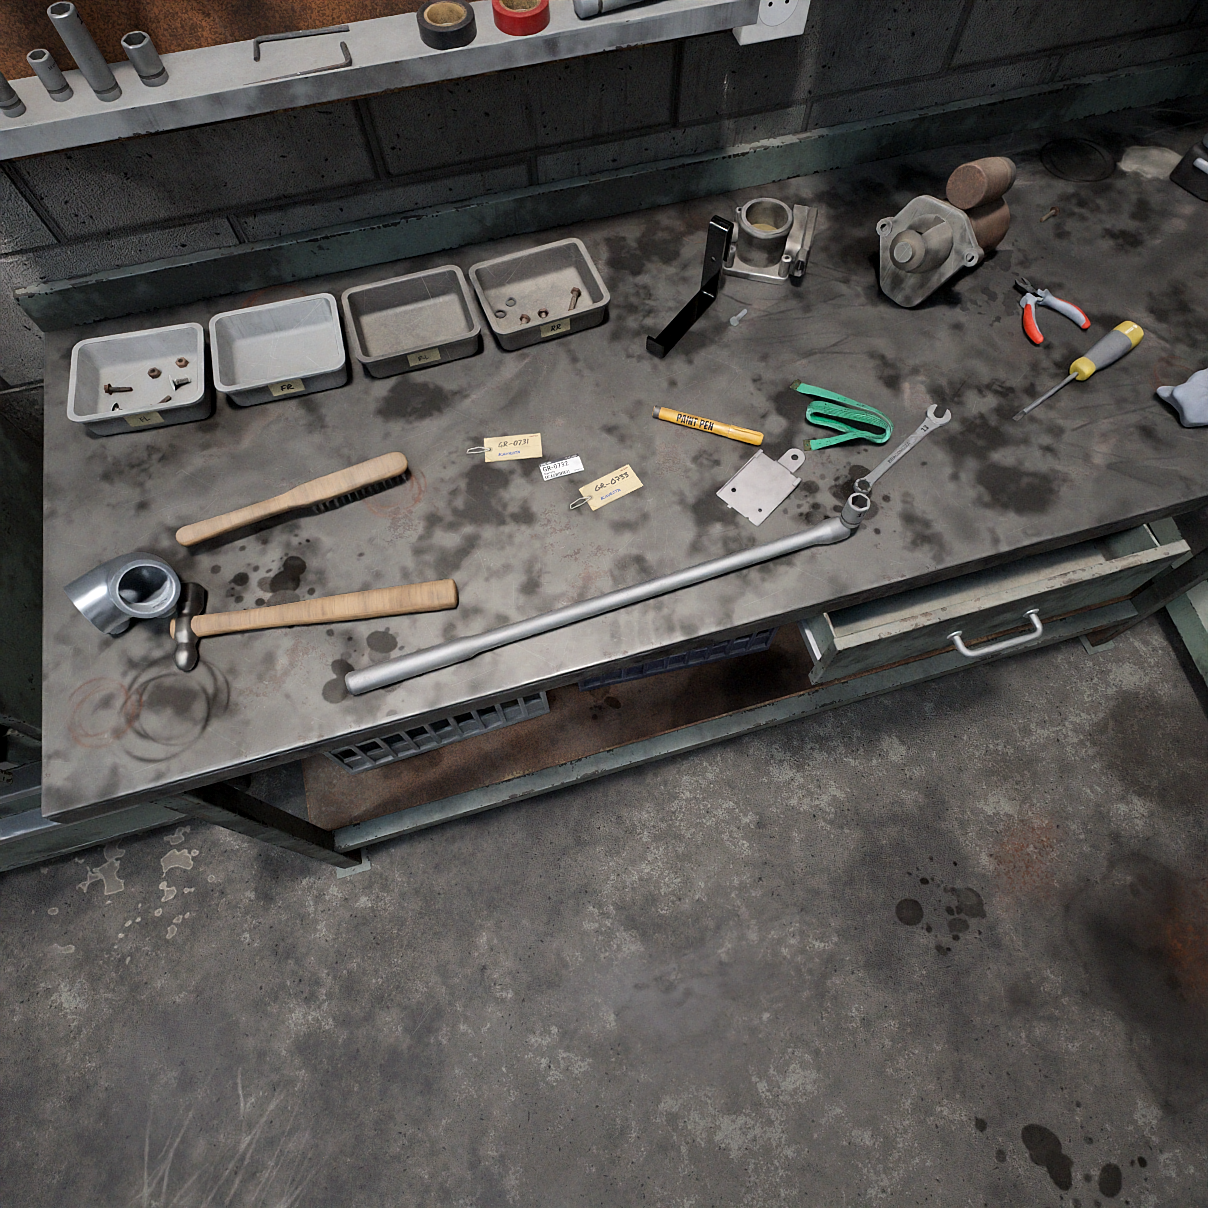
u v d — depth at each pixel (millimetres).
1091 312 1059
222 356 981
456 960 1547
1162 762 1713
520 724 1553
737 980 1533
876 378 1011
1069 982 1533
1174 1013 1510
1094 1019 1506
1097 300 1068
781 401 996
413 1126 1433
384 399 996
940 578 926
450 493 938
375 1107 1445
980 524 921
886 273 1052
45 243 960
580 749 1532
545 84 963
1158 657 1814
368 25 825
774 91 1059
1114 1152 1418
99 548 907
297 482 944
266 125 913
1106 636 1764
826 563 900
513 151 1028
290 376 954
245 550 906
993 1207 1384
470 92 946
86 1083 1460
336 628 865
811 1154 1416
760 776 1699
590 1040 1490
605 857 1629
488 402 994
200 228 999
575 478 947
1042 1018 1507
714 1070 1470
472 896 1597
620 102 1010
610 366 1019
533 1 827
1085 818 1663
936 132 1168
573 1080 1463
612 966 1543
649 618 871
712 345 1034
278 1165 1408
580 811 1667
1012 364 1021
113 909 1586
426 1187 1395
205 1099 1450
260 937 1564
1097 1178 1402
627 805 1673
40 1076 1465
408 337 1034
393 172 1006
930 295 1071
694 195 1143
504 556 903
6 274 980
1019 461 958
